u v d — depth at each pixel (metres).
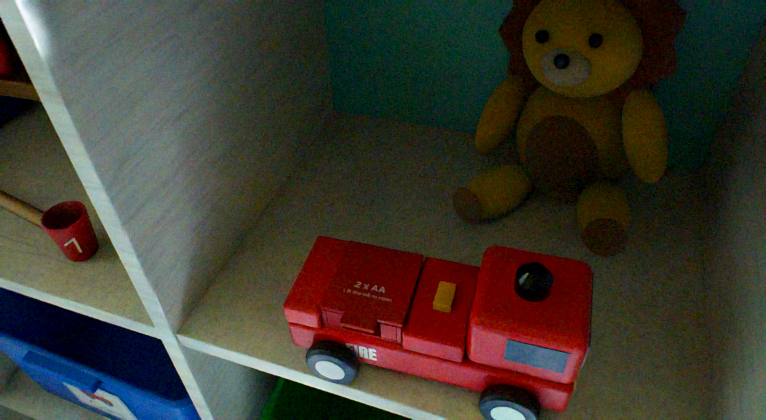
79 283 0.540
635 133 0.499
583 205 0.509
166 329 0.491
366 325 0.405
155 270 0.451
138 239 0.424
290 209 0.600
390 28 0.627
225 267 0.547
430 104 0.674
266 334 0.491
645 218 0.569
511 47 0.556
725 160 0.528
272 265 0.546
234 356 0.485
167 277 0.468
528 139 0.552
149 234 0.434
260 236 0.574
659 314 0.489
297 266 0.543
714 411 0.417
